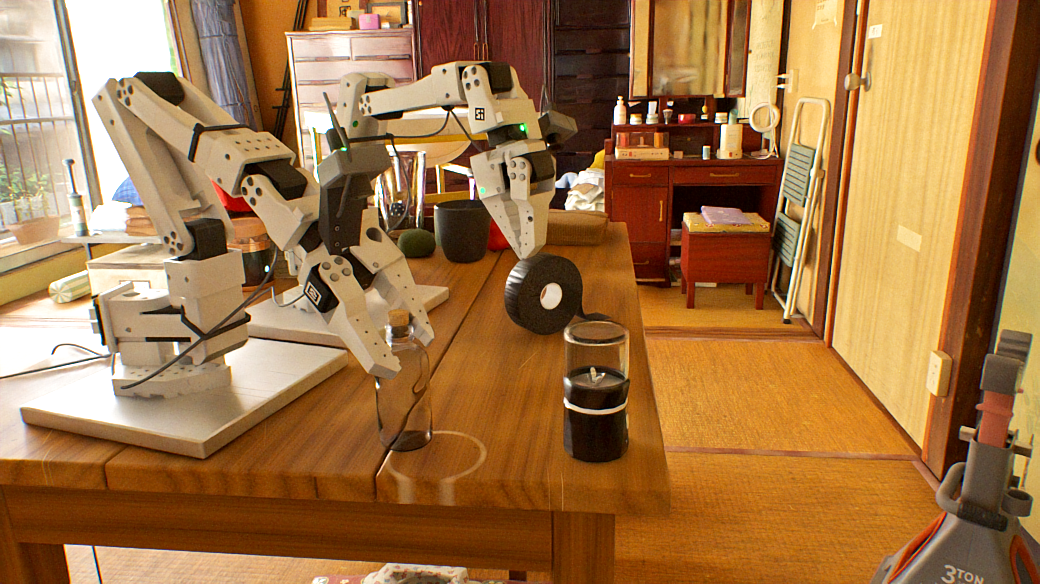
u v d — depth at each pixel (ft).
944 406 5.575
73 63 12.315
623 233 4.001
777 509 5.331
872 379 7.180
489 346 2.341
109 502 1.825
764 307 9.971
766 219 10.893
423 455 1.665
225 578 4.716
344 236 1.610
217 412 1.794
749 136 11.141
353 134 2.323
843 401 7.064
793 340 8.699
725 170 10.373
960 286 5.349
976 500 3.718
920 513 5.244
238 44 15.347
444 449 1.691
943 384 5.507
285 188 1.657
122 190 10.227
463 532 1.729
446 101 2.030
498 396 1.968
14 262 11.243
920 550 3.971
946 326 5.558
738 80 10.726
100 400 1.878
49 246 11.955
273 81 17.685
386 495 1.593
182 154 1.885
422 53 15.219
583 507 1.544
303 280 1.631
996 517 3.539
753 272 9.705
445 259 3.507
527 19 14.787
